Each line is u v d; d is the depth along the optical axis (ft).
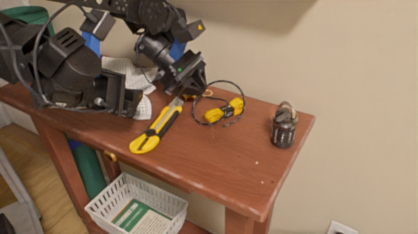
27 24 1.507
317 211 2.868
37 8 3.110
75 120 2.247
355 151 2.306
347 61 1.972
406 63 1.803
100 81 1.666
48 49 1.312
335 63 2.018
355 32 1.853
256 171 1.818
